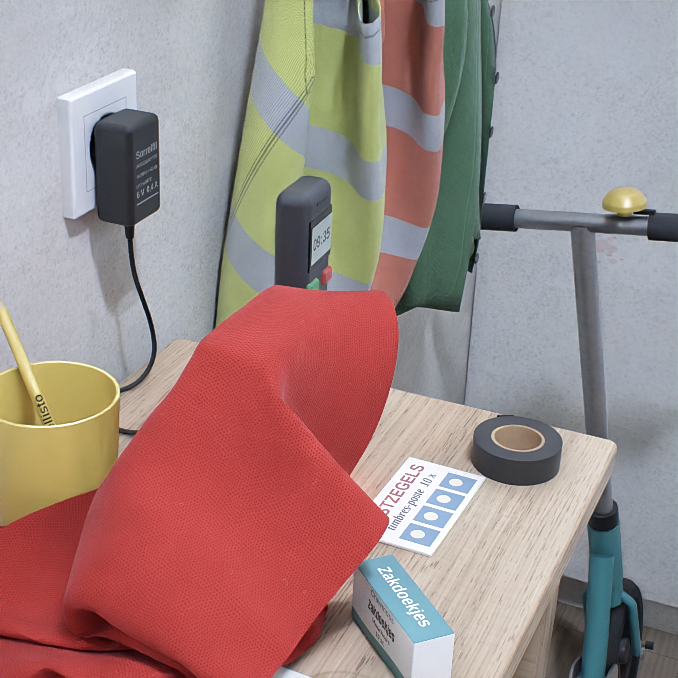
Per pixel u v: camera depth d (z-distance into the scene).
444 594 0.800
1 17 0.823
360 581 0.758
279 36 1.048
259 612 0.696
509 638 0.766
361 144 1.093
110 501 0.712
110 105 0.939
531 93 1.814
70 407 0.836
